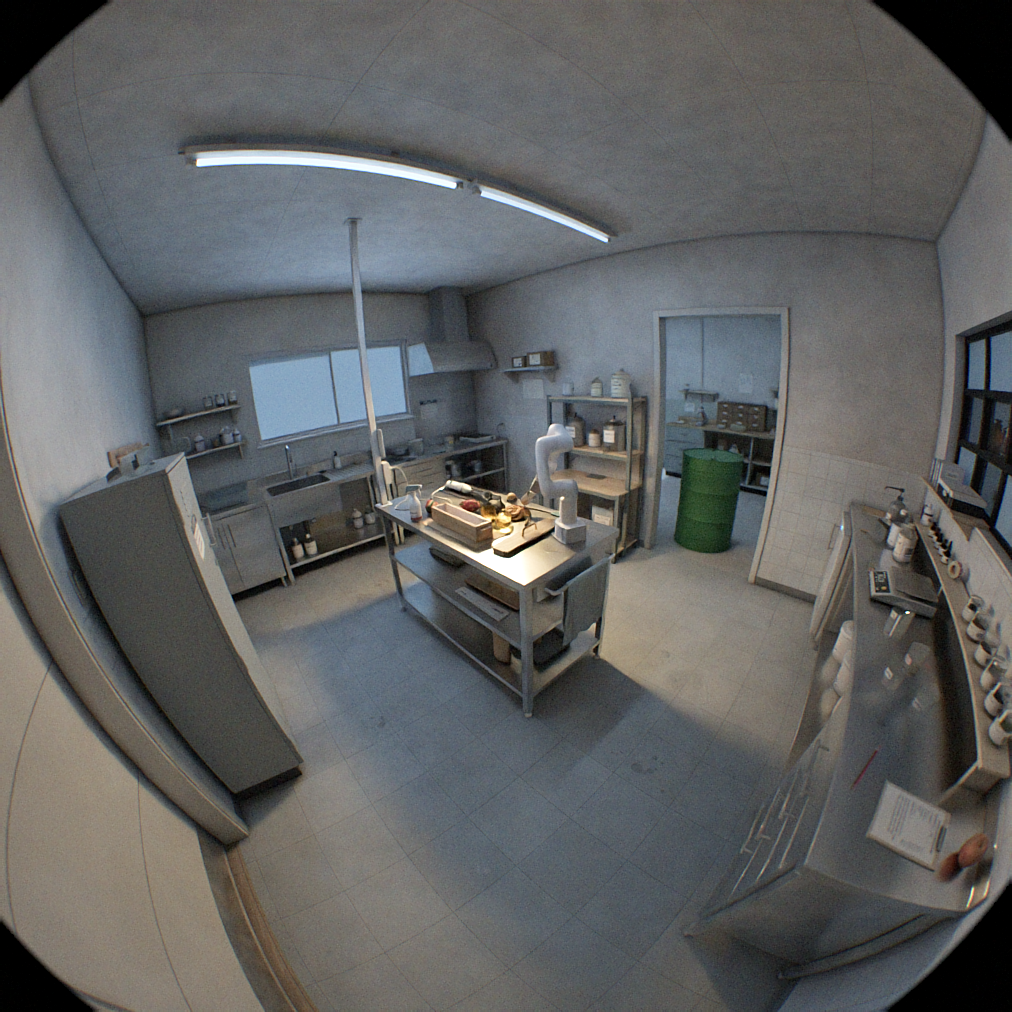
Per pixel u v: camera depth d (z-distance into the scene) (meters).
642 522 3.250
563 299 3.131
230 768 1.094
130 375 1.651
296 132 0.776
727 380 4.660
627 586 2.740
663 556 3.118
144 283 1.498
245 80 0.423
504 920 0.775
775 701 1.474
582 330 3.103
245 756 1.138
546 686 1.717
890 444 1.469
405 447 4.019
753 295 1.898
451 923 0.767
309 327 3.084
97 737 0.566
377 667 2.099
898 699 0.523
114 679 0.678
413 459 3.625
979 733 0.228
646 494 3.136
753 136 0.736
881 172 0.528
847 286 1.366
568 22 0.389
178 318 2.252
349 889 0.863
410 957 0.627
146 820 0.558
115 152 0.402
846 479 1.778
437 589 2.027
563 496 1.611
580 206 1.718
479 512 2.096
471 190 1.406
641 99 0.708
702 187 1.279
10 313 0.317
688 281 2.218
